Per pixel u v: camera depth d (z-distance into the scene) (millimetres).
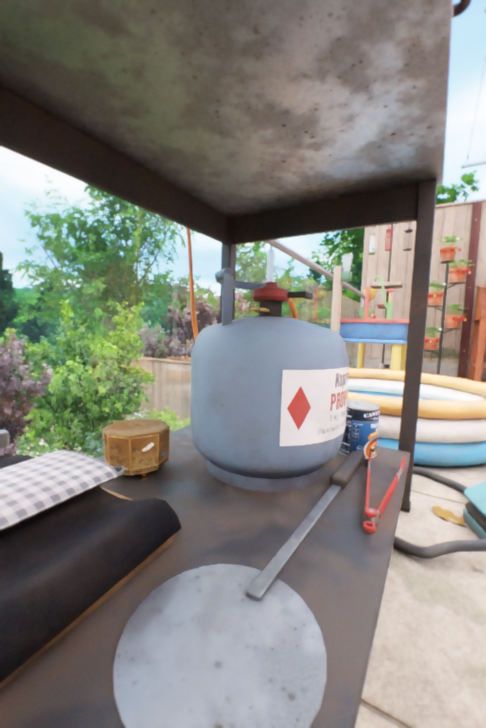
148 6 327
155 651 255
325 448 522
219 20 341
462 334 3205
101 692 226
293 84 430
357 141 554
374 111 477
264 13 332
